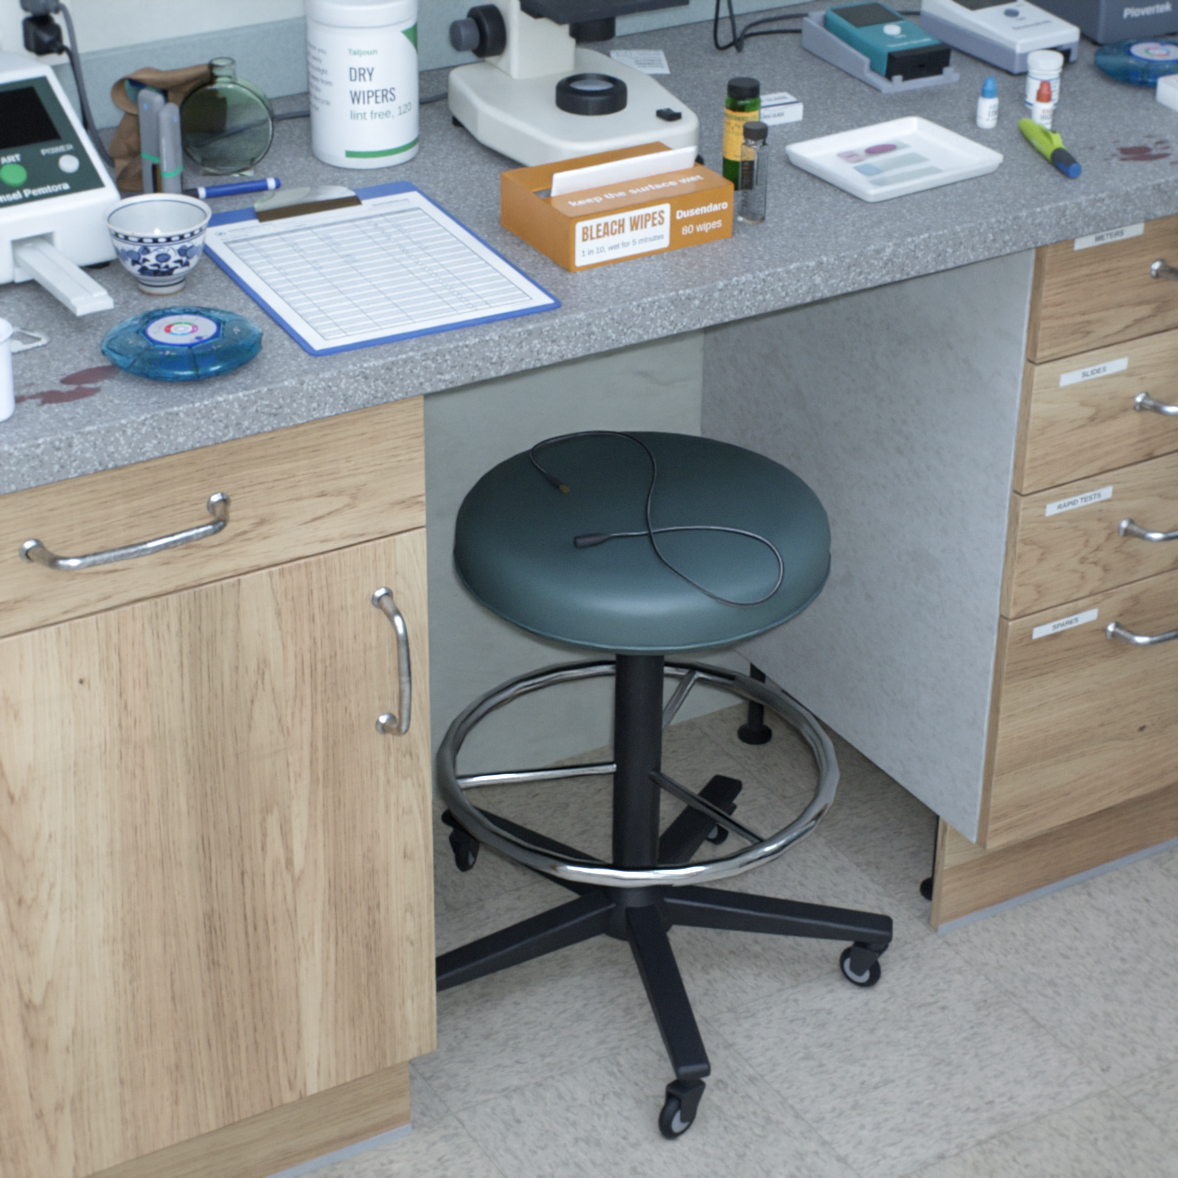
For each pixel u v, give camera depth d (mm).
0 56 2431
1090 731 2933
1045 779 2929
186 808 2347
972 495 2788
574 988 2962
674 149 2537
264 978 2477
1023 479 2709
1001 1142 2754
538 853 2697
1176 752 3026
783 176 2564
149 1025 2431
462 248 2394
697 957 3012
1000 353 2688
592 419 3144
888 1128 2770
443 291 2312
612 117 2552
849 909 2934
